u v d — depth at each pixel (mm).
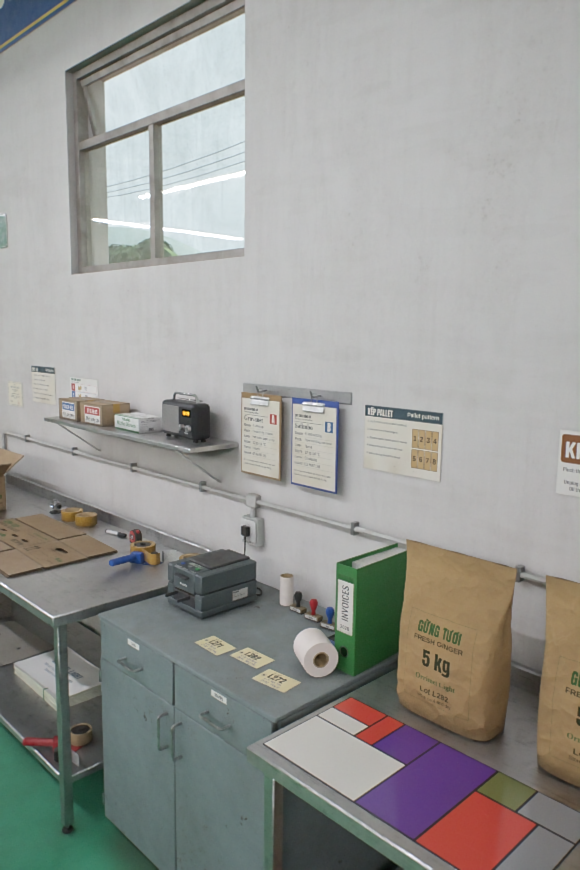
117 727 2373
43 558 2913
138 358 3248
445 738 1681
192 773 2060
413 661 1763
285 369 2541
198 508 3015
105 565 2885
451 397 2044
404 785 1499
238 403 2753
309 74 2324
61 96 3538
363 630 1986
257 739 1817
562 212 1758
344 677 1972
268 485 2669
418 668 1752
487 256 1919
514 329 1882
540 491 1872
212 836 2015
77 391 3705
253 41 2500
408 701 1794
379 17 2101
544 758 1548
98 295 3458
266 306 2583
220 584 2384
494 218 1893
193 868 2106
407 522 2205
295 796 1848
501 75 1841
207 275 2818
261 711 1793
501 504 1960
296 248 2443
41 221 3827
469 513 2038
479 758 1603
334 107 2260
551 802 1451
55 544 3087
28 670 3182
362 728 1713
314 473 2429
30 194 3893
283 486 2608
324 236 2343
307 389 2461
